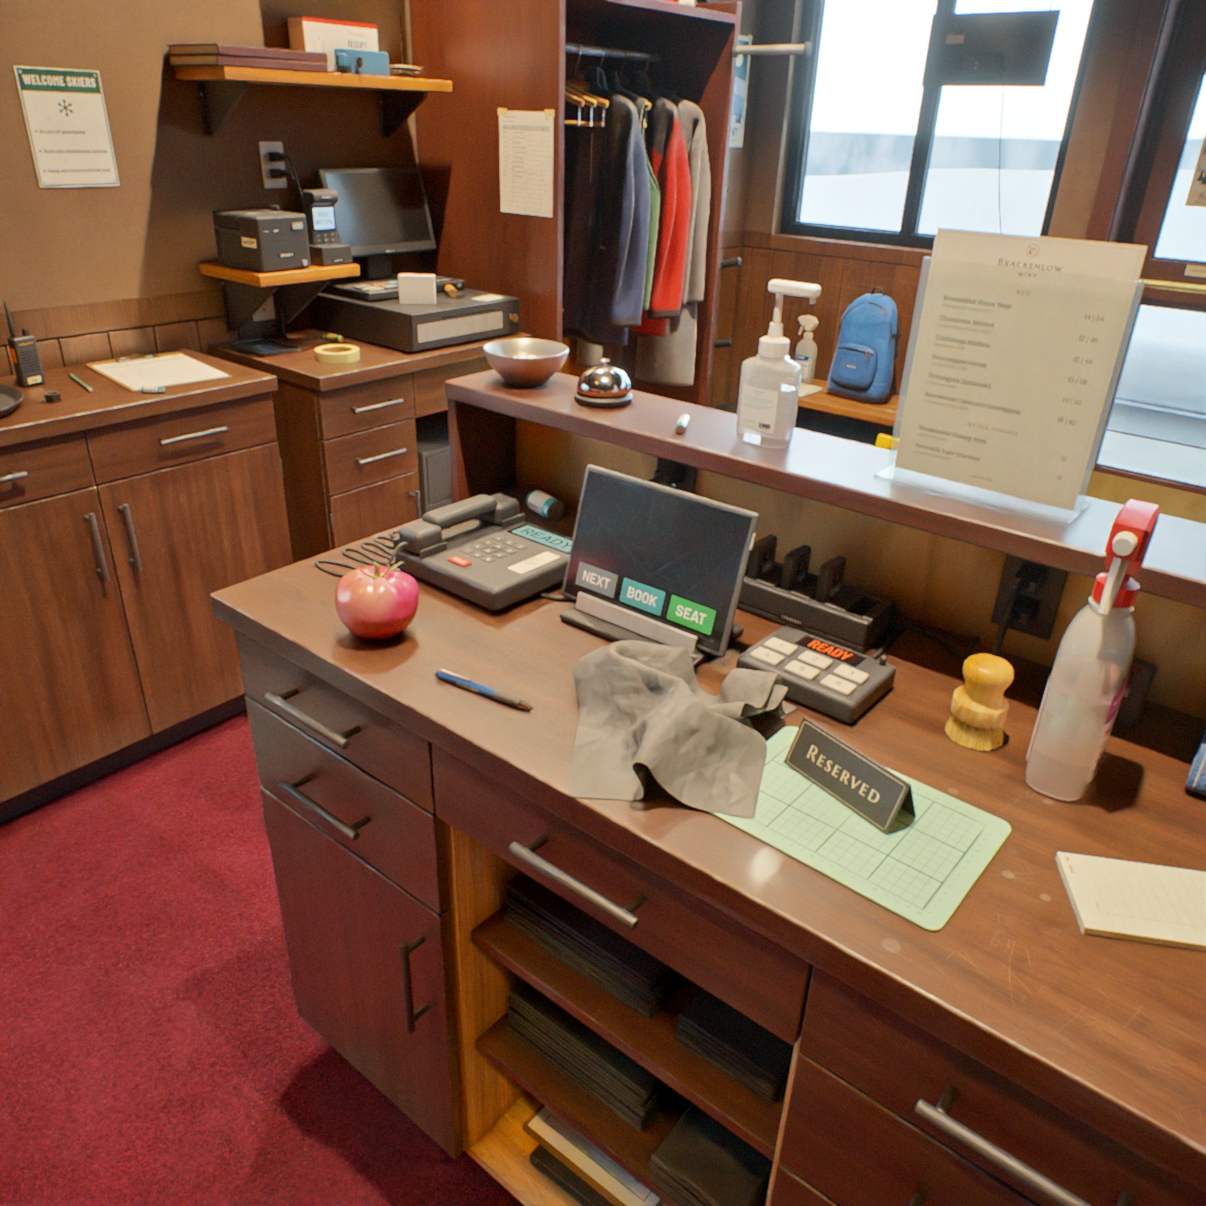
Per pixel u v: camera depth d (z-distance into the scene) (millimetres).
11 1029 1696
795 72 4072
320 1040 1696
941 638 1184
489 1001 1321
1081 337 959
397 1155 1513
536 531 1368
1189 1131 612
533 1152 1376
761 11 3999
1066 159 3491
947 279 1023
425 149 2851
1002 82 3569
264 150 2503
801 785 917
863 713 1039
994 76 3565
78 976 1804
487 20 2551
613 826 871
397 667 1094
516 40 2513
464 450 1514
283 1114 1569
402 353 2527
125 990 1778
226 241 2369
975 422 1054
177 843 2137
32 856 2086
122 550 2127
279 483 2394
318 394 2312
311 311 2766
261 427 2306
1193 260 3499
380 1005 1390
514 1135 1427
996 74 3556
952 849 842
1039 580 1085
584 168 2945
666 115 2968
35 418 1908
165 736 2449
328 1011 1528
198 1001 1762
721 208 3215
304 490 2494
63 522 2007
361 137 2719
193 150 2367
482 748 964
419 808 1128
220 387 2169
